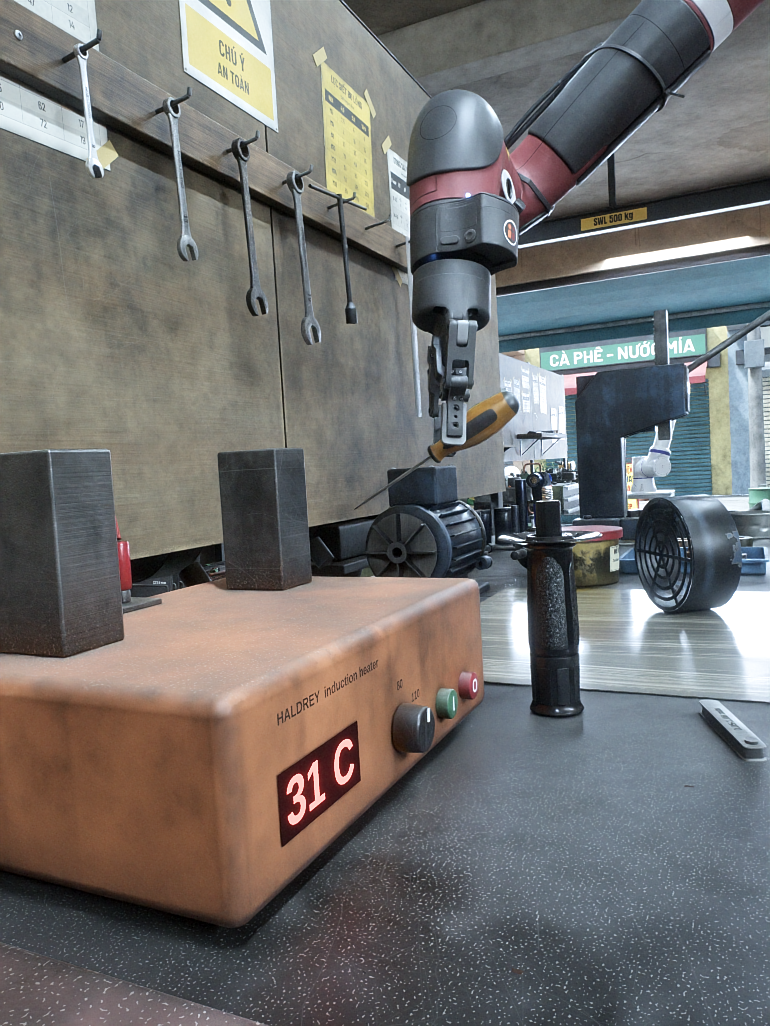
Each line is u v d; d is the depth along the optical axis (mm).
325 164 1209
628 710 549
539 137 844
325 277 1201
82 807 321
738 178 7125
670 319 9162
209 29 953
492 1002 261
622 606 915
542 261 8081
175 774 298
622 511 1652
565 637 539
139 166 839
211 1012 172
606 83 808
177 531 878
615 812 394
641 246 7654
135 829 309
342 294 1249
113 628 396
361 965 284
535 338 9866
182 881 300
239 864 292
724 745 474
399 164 1467
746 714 527
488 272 728
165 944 304
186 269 904
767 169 6935
